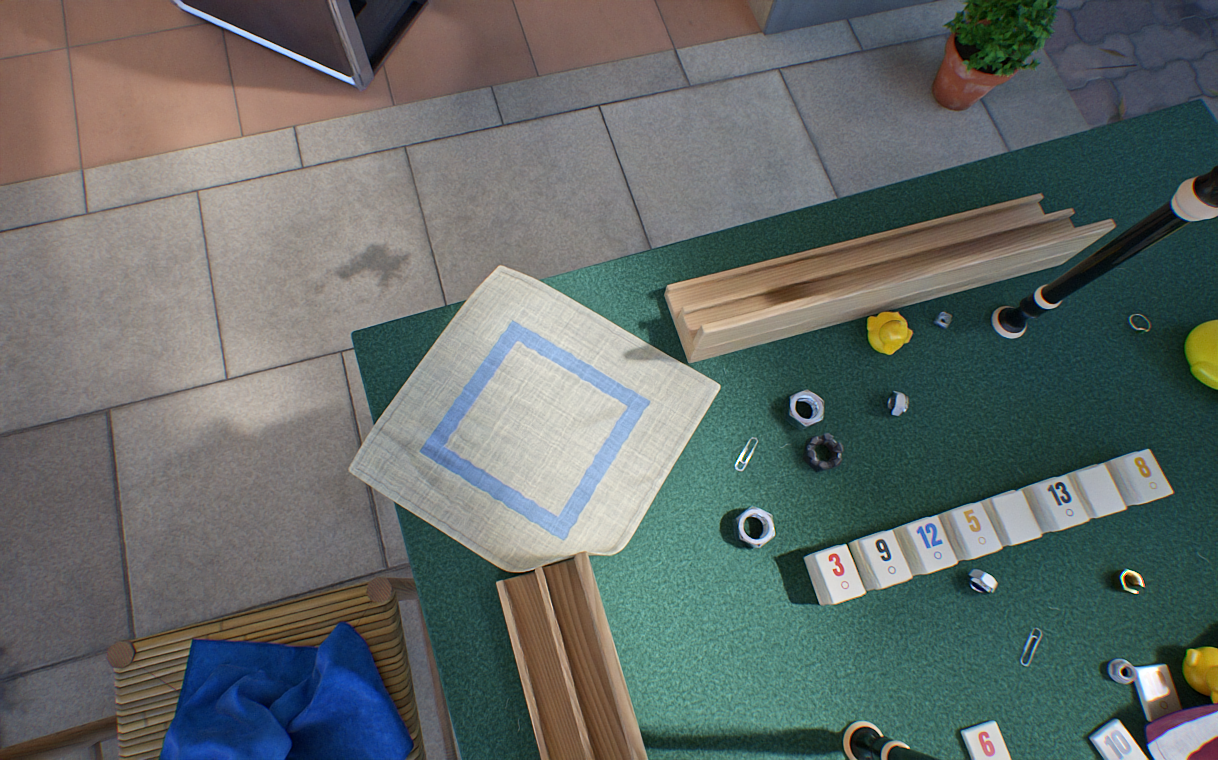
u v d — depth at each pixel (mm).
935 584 588
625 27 1551
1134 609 589
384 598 826
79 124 1413
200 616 1149
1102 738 552
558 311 644
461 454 601
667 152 1458
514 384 622
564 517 589
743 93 1513
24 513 1184
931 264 640
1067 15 1623
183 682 790
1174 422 642
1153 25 1626
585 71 1510
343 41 1334
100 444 1225
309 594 1167
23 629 1131
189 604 1154
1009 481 618
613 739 510
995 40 1328
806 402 628
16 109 1416
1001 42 1319
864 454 619
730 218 1418
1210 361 627
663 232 1402
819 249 655
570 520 589
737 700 554
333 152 1421
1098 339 664
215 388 1264
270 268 1339
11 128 1403
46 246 1331
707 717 549
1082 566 598
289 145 1421
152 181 1383
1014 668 571
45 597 1147
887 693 560
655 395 625
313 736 780
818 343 648
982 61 1363
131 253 1335
